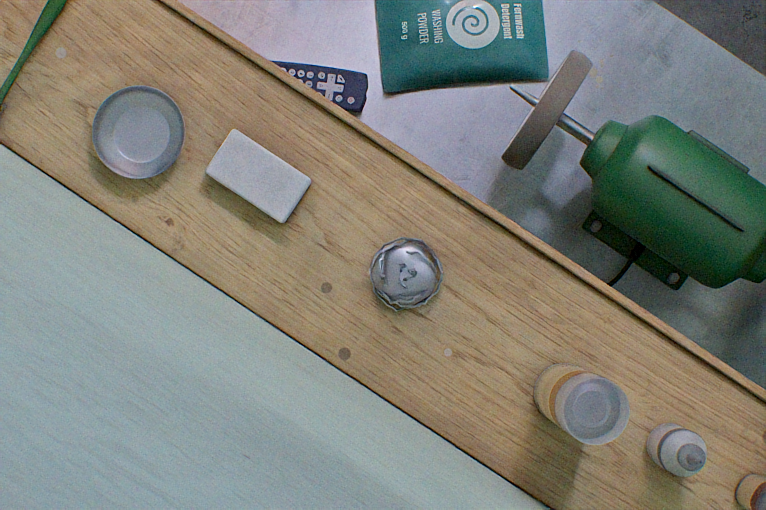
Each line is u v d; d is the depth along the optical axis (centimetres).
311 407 87.7
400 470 85.4
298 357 117.6
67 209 112.0
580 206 186.4
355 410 104.4
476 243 133.2
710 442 133.0
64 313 61.1
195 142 133.3
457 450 130.5
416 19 183.4
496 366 133.0
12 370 43.7
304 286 133.1
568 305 133.2
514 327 133.1
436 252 133.2
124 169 132.3
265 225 133.2
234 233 133.1
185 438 51.4
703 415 133.0
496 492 113.4
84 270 80.6
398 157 133.3
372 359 133.0
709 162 168.2
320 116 133.4
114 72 133.4
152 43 133.4
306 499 55.2
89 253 91.1
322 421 84.2
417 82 185.0
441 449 120.0
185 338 80.4
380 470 79.2
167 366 65.6
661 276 184.8
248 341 103.0
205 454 50.9
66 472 36.3
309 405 88.1
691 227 167.0
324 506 56.3
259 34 186.6
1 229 74.3
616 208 169.1
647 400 133.0
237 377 78.5
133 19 133.5
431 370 133.0
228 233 133.1
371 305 133.1
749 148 186.7
